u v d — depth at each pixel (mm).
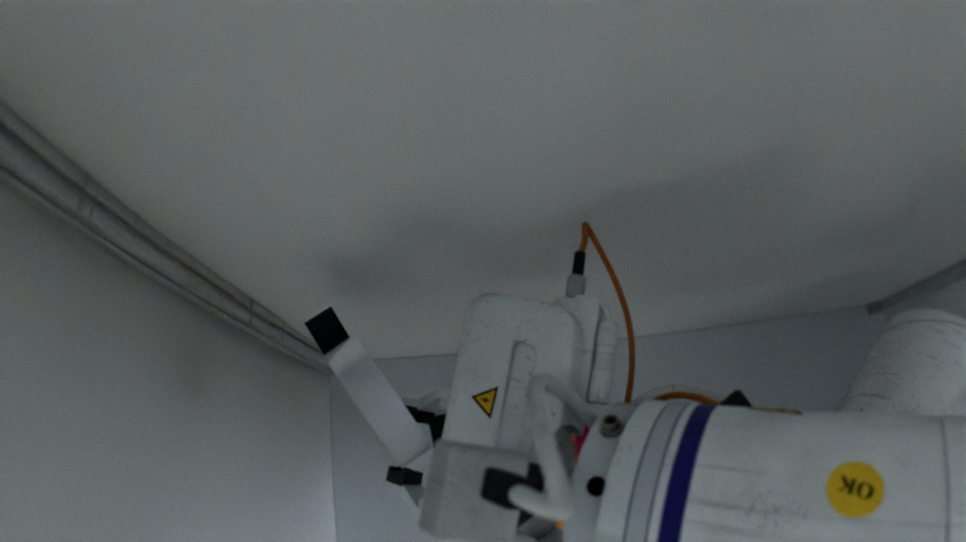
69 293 203
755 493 149
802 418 169
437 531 162
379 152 216
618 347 677
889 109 196
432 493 171
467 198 263
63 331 196
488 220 291
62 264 200
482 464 174
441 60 166
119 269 247
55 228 196
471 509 169
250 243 292
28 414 165
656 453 181
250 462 388
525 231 310
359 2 138
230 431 362
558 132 212
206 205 243
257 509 385
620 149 228
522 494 151
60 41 126
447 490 166
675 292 478
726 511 152
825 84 181
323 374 638
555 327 257
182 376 304
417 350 637
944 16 135
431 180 243
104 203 213
